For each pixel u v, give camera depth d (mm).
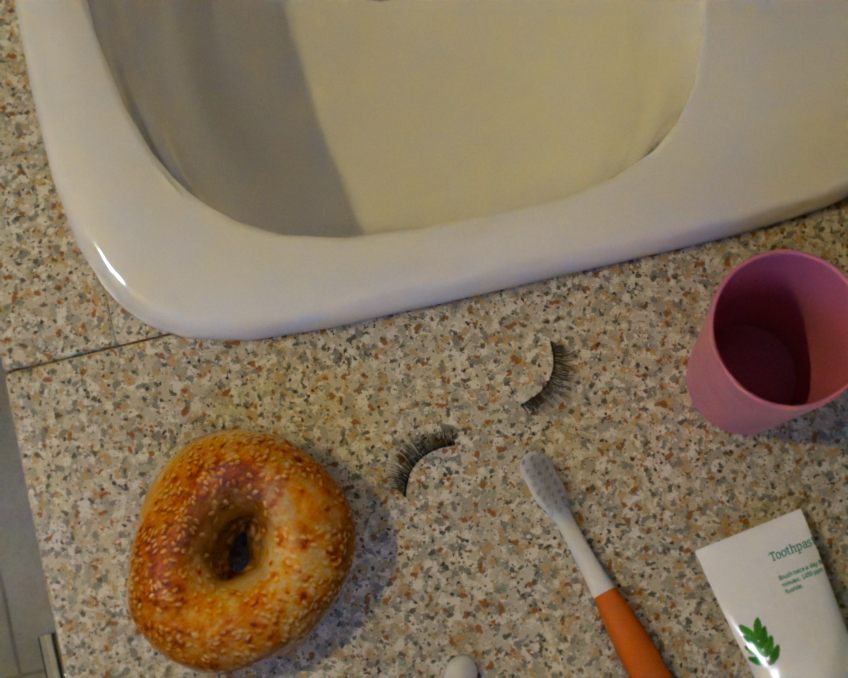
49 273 712
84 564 683
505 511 694
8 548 1517
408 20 894
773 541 685
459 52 890
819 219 729
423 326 712
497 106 881
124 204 704
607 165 849
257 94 878
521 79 885
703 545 693
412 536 691
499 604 685
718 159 717
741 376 707
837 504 699
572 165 865
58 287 711
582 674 679
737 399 637
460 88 884
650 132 801
